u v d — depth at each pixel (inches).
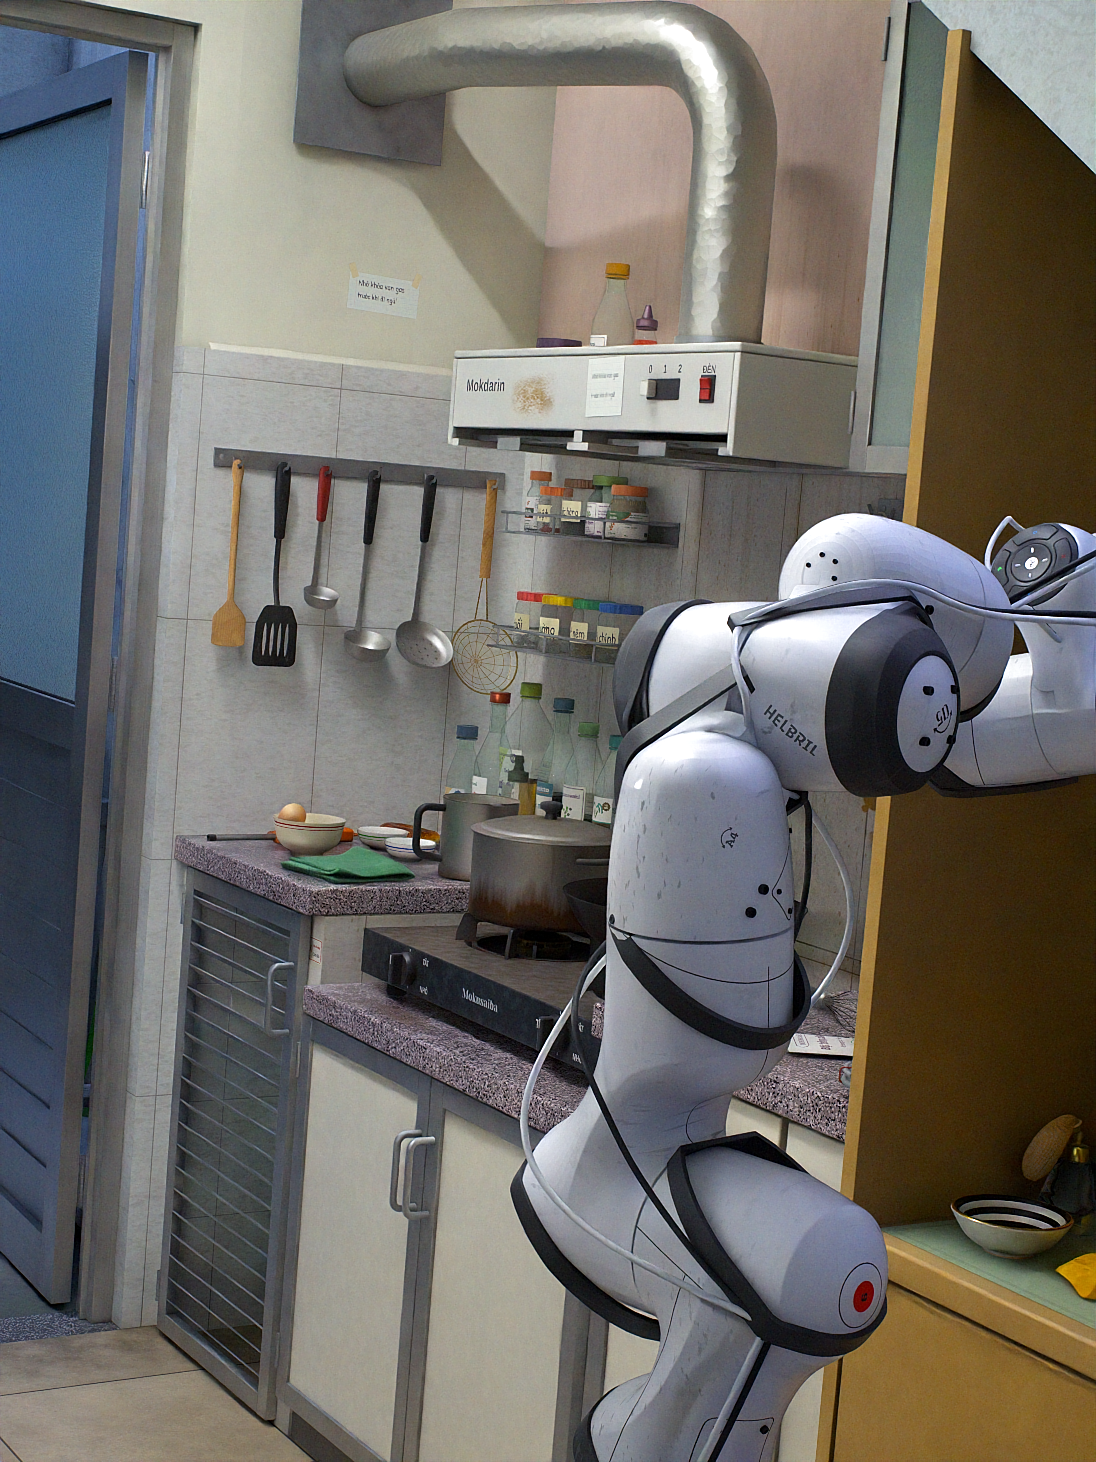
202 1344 152.42
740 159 130.74
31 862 168.45
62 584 164.54
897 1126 82.08
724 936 53.30
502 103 163.41
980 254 79.37
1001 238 79.76
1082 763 68.02
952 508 80.06
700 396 117.47
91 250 160.90
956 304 79.10
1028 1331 73.96
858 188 137.29
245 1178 160.15
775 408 116.60
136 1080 157.50
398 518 162.52
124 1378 150.38
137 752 156.41
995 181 79.33
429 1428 127.45
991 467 80.73
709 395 116.93
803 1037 107.46
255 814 159.59
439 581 164.76
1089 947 85.83
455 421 138.61
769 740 55.03
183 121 152.88
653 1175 55.59
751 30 146.37
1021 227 80.16
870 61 136.60
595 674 158.99
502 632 167.87
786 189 143.07
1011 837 83.23
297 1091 141.21
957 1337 76.95
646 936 54.02
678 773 53.35
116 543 157.22
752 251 131.55
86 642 158.13
